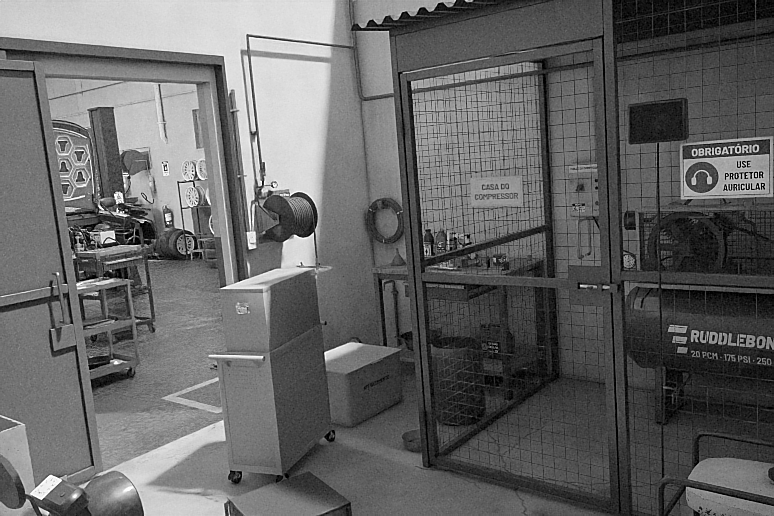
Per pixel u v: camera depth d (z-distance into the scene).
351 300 5.785
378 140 5.768
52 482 1.565
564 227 4.868
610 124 2.853
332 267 5.591
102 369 5.774
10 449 3.016
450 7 3.045
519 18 3.024
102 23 4.009
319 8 5.403
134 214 8.409
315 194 5.416
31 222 3.679
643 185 4.484
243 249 4.761
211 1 4.601
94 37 3.973
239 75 4.799
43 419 3.756
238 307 3.575
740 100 4.063
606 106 2.851
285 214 4.782
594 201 4.589
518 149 4.990
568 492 3.255
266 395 3.600
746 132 4.071
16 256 3.624
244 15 4.822
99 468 3.997
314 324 4.044
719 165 2.619
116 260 7.220
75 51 3.806
